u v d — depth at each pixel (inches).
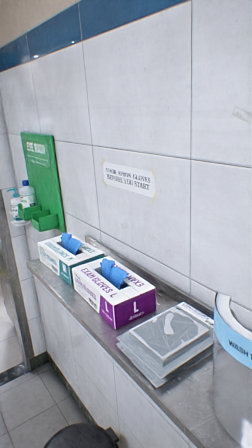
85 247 42.36
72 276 38.59
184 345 26.16
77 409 78.73
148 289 32.09
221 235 27.94
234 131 24.33
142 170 34.72
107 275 35.16
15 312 84.67
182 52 26.49
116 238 43.16
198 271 31.49
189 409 22.60
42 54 47.64
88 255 40.13
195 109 26.85
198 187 28.75
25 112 59.28
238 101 23.44
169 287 35.26
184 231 31.72
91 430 56.07
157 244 35.92
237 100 23.49
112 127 37.46
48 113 51.08
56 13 41.90
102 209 44.35
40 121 54.55
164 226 34.10
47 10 43.64
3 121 70.75
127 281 33.74
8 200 75.64
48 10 43.42
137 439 54.29
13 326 110.16
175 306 32.40
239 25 21.97
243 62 22.39
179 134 29.04
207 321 29.91
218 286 29.77
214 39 23.79
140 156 34.50
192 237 30.99
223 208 27.02
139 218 37.55
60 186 54.43
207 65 24.84
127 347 27.38
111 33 33.37
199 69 25.54
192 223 30.52
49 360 92.75
